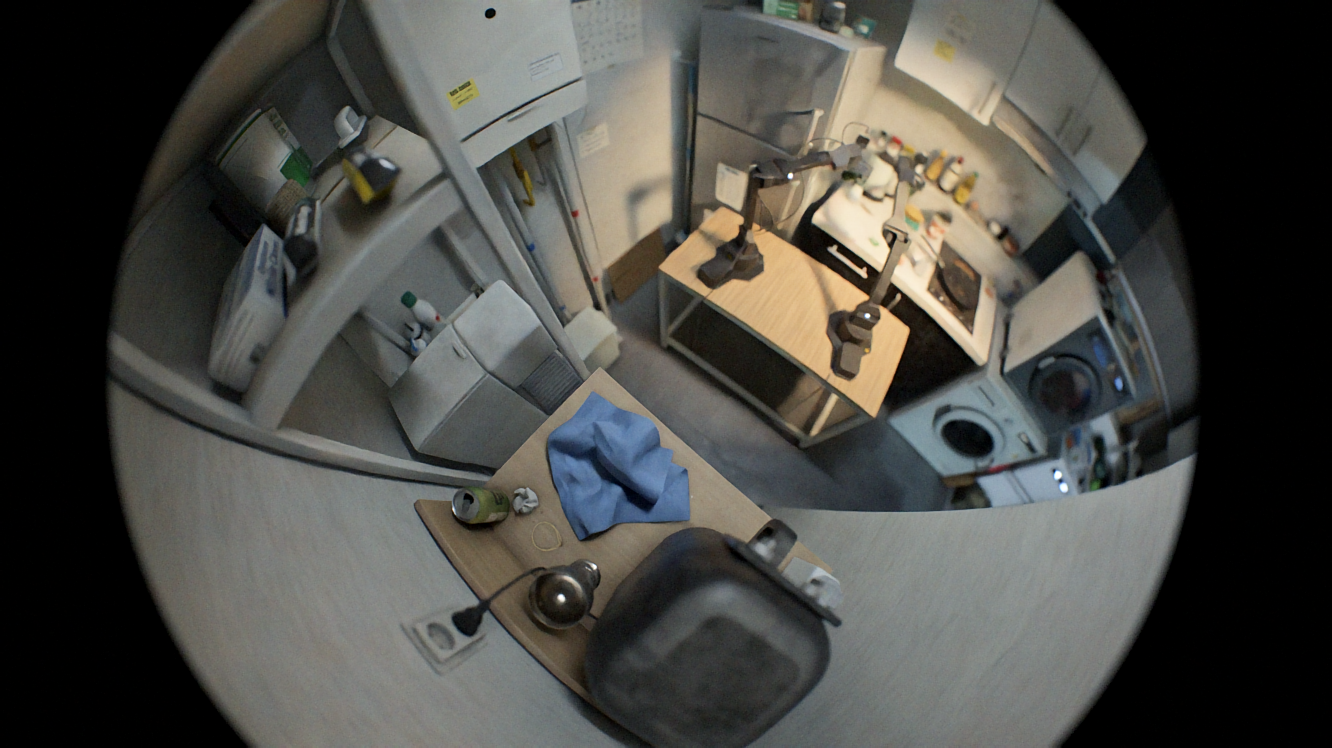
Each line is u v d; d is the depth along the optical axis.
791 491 1.611
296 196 0.239
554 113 0.670
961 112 0.681
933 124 0.844
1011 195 0.739
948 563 0.303
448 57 0.365
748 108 0.926
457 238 0.871
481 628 0.311
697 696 0.222
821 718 0.255
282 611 0.099
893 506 1.527
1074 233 0.511
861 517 0.651
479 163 0.627
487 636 0.316
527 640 0.348
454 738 0.137
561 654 0.367
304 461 0.257
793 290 1.191
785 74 0.718
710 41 0.758
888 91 0.890
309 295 0.209
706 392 1.825
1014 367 0.810
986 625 0.165
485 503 0.480
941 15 0.303
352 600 0.189
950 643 0.194
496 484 0.593
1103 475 0.538
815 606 0.276
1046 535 0.158
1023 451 0.877
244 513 0.120
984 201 0.893
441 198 0.251
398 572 0.288
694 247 1.277
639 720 0.214
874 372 1.061
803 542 0.831
